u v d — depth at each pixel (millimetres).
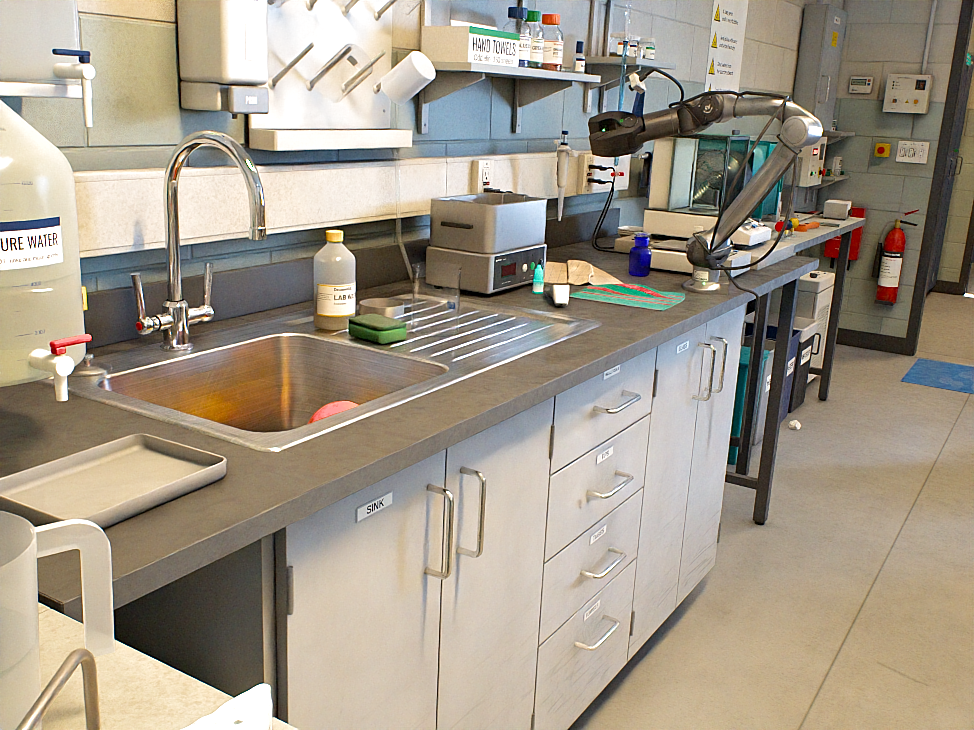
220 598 1150
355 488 1138
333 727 1245
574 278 2396
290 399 1763
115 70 1559
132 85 1591
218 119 1758
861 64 5431
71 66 1285
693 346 2196
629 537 2063
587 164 2903
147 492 988
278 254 1952
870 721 2199
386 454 1185
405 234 2306
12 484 1017
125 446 1140
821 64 4777
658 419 2084
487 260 2111
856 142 5529
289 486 1075
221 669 1177
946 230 7597
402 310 1936
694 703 2234
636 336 1853
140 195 1584
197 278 1752
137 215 1586
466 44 2081
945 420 4434
